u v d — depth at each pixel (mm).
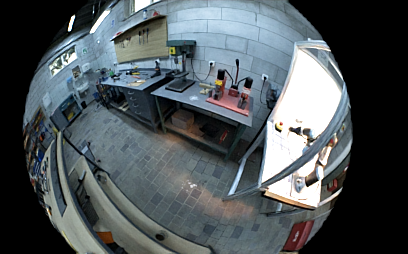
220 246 611
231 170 1315
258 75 900
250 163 1360
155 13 690
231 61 970
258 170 1267
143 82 1238
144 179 1239
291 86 455
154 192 1128
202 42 954
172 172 1326
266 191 387
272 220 689
